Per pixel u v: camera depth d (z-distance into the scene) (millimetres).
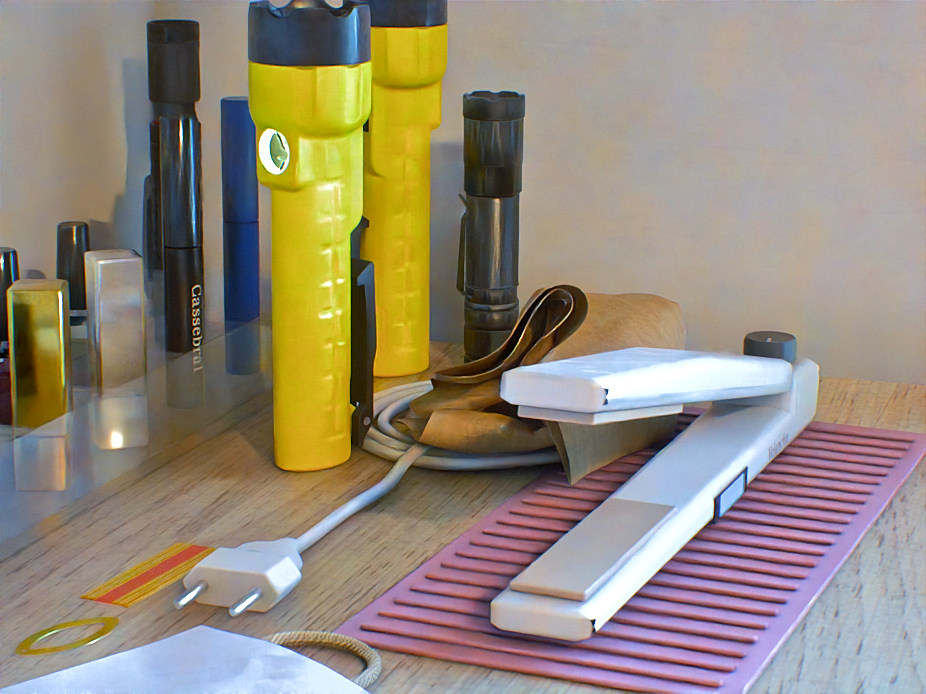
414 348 984
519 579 666
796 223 1009
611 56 1019
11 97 965
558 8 1022
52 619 689
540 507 797
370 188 961
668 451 804
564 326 852
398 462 828
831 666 657
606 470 840
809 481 824
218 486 825
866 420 921
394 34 935
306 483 829
